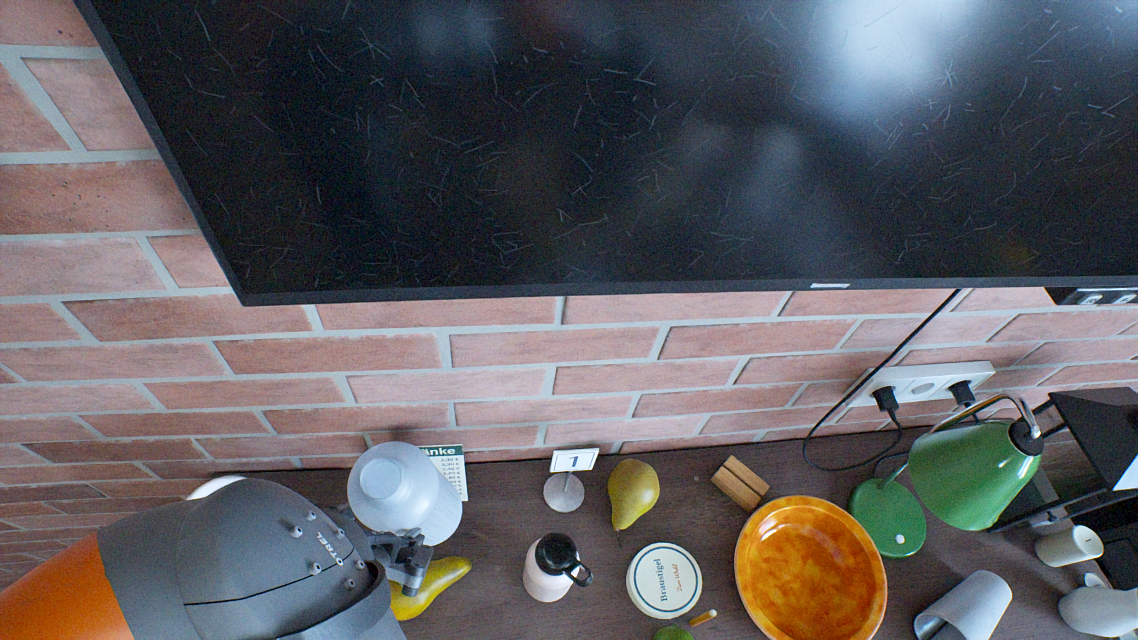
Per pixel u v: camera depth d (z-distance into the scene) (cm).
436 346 64.4
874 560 83.1
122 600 19.9
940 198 41.3
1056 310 73.4
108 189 41.1
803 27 29.1
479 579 82.2
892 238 44.7
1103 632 80.0
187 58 26.8
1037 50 31.2
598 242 41.9
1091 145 37.9
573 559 68.8
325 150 32.7
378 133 32.2
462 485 84.1
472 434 84.3
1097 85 33.7
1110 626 79.0
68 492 89.3
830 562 86.8
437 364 67.4
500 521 87.3
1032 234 46.0
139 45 25.9
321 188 34.9
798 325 68.5
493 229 39.7
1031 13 29.2
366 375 68.1
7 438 71.8
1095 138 37.4
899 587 86.1
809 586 84.5
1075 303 56.5
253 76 28.1
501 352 66.7
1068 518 95.0
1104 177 40.9
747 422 91.5
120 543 21.8
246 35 26.3
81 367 60.2
